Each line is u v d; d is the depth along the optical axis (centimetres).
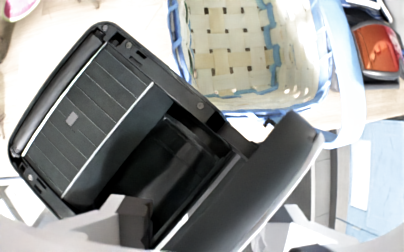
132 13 33.7
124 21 33.5
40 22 30.7
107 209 8.7
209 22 35.6
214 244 6.6
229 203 6.6
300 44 30.7
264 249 8.8
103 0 32.6
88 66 16.5
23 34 30.2
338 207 128.1
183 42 28.3
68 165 16.2
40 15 30.6
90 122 16.4
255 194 6.7
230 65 36.7
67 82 16.3
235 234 6.7
